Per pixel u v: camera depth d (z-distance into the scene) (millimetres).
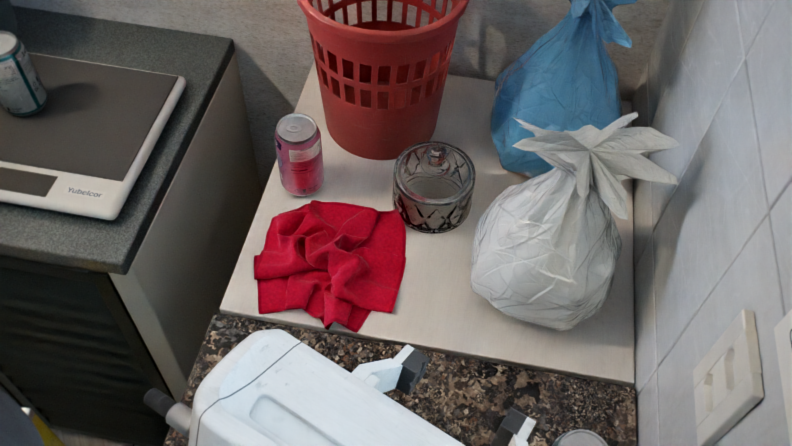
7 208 1071
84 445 1773
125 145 1110
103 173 1076
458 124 1209
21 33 1301
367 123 1080
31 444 197
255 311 985
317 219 1054
